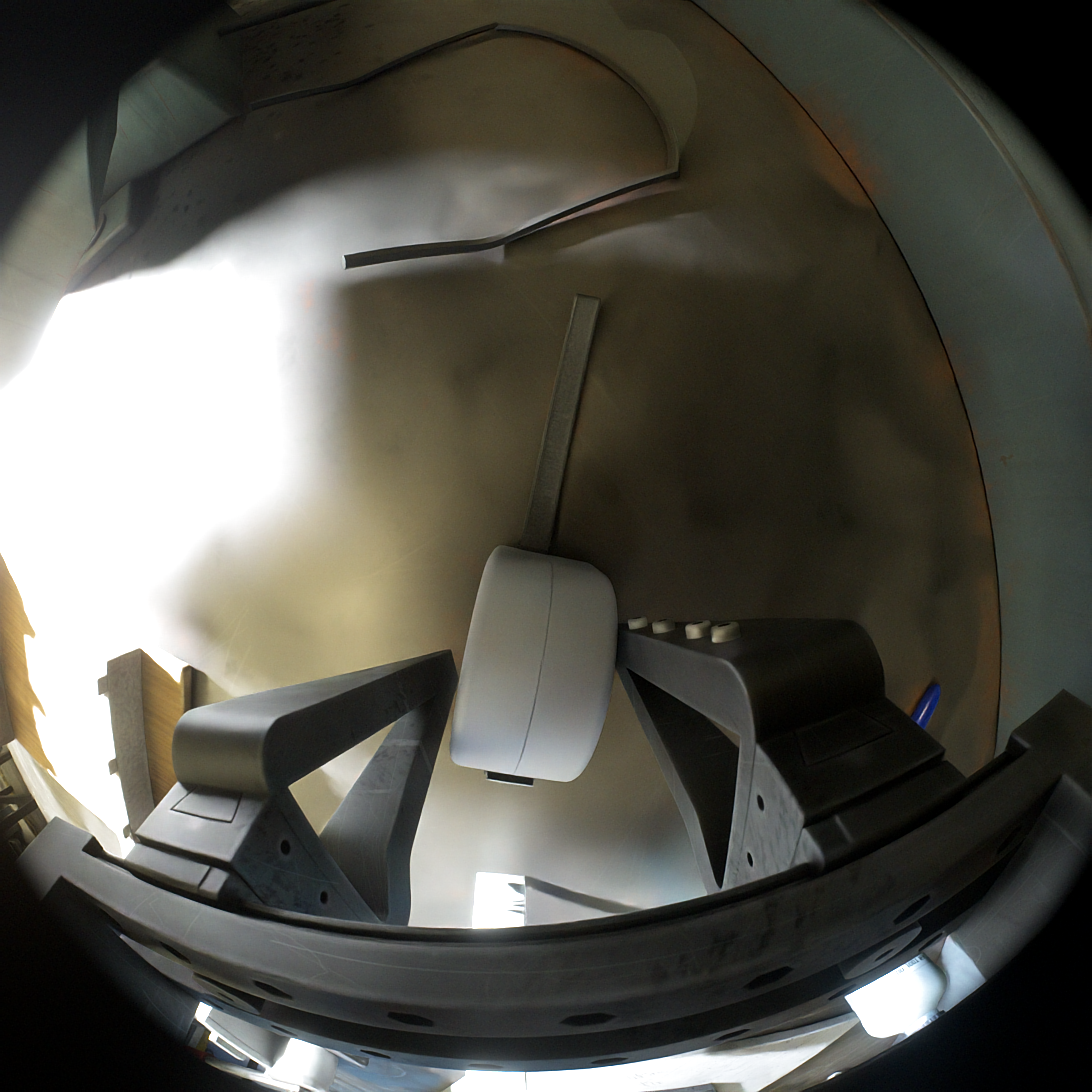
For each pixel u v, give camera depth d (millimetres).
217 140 123
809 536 155
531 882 156
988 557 166
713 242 146
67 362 124
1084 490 97
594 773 154
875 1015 89
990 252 101
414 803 80
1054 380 98
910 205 127
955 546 163
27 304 59
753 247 147
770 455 152
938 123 81
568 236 142
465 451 144
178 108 90
